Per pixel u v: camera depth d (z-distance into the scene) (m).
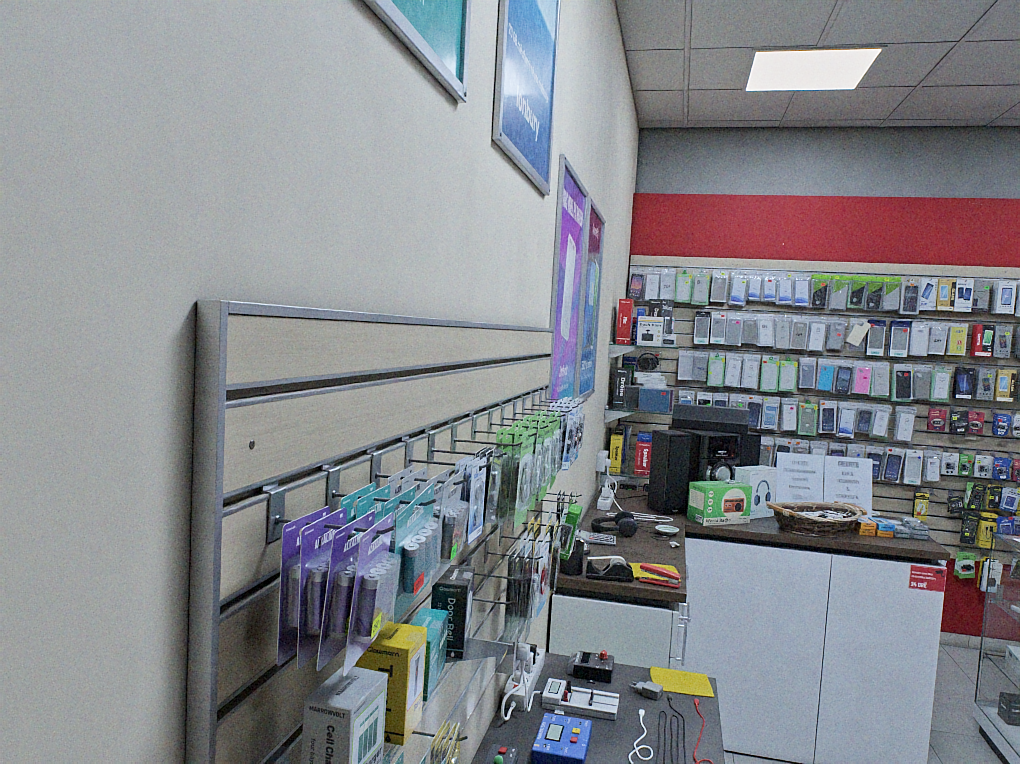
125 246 0.483
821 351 4.608
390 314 0.933
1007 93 3.905
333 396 0.749
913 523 3.249
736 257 4.706
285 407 0.658
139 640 0.523
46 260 0.424
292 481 0.694
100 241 0.463
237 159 0.596
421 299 1.040
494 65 1.326
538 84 1.673
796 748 3.158
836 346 4.518
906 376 4.418
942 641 4.557
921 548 3.013
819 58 3.543
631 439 4.900
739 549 3.163
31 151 0.410
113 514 0.490
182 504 0.559
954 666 4.254
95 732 0.488
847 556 3.069
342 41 0.757
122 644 0.507
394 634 0.747
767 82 3.908
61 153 0.429
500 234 1.455
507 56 1.385
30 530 0.427
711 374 4.671
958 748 3.371
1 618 0.412
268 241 0.649
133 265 0.492
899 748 3.066
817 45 3.416
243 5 0.589
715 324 4.650
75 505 0.458
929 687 3.027
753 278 4.581
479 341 1.283
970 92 3.921
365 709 0.634
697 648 3.227
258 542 0.630
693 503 3.251
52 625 0.447
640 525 3.128
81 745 0.477
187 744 0.581
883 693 3.068
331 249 0.765
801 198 4.601
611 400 4.287
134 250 0.492
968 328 4.418
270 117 0.638
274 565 0.659
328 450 0.747
